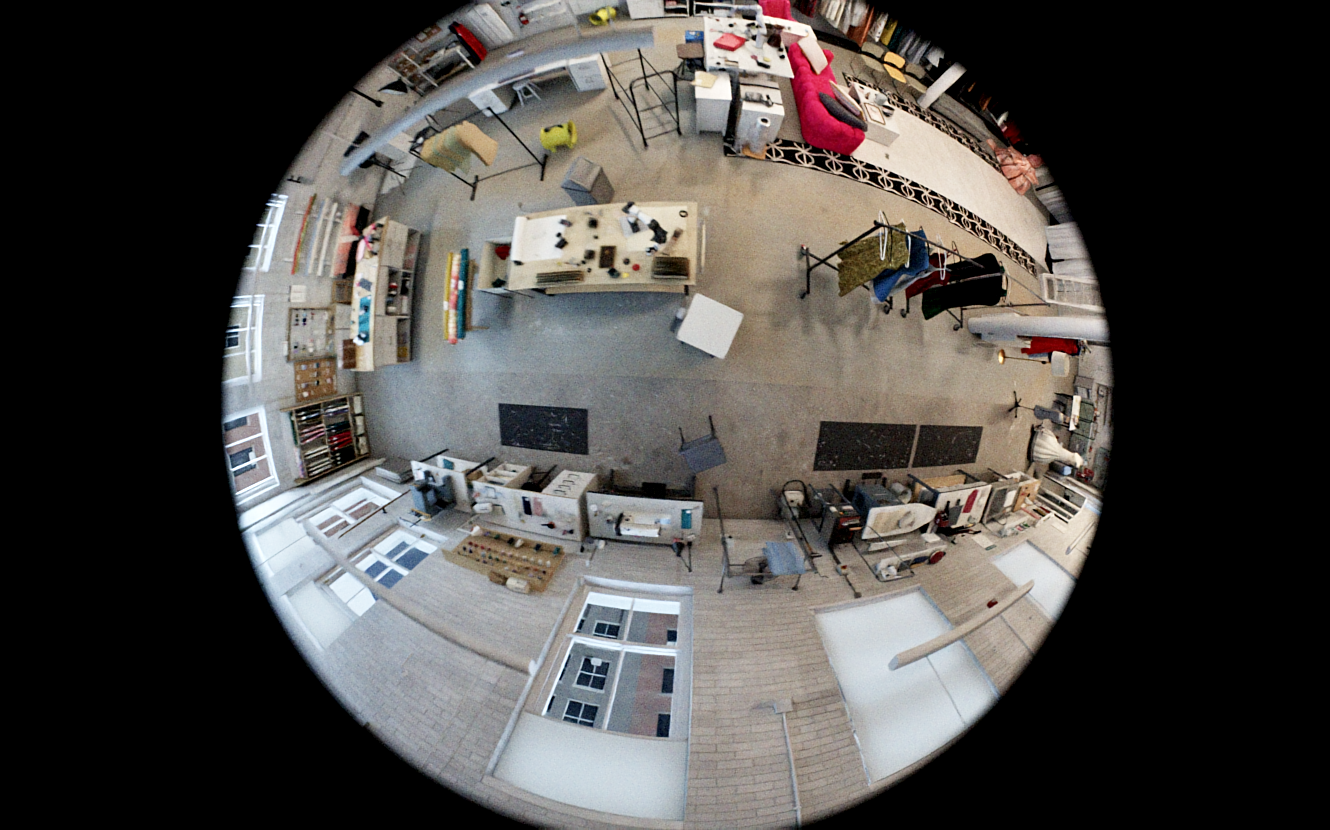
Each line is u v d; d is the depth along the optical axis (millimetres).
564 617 2138
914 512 2711
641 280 2538
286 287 1807
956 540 2525
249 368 851
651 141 3047
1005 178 2192
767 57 1850
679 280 2516
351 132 1647
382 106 1949
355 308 2785
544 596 2235
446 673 1125
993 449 3327
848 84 2459
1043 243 2282
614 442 3749
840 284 2866
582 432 3754
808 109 2288
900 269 2035
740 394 3540
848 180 2922
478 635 1599
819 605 2150
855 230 3060
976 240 2761
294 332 2241
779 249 3211
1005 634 837
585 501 3357
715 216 3199
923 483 3143
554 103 2948
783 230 3162
